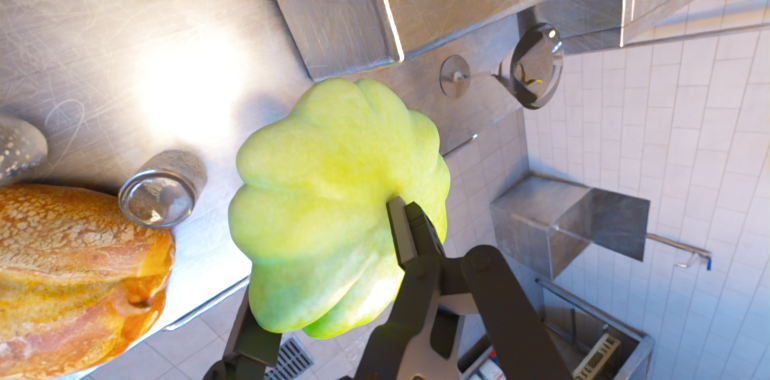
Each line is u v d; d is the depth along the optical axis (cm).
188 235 34.9
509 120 192.7
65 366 25.3
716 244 141.5
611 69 141.4
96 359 26.9
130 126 29.6
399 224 10.7
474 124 54.6
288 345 149.6
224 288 38.8
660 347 200.4
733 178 124.0
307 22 27.2
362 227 11.5
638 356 191.5
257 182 10.6
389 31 17.3
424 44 18.6
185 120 31.8
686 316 173.1
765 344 145.5
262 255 10.5
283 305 10.9
